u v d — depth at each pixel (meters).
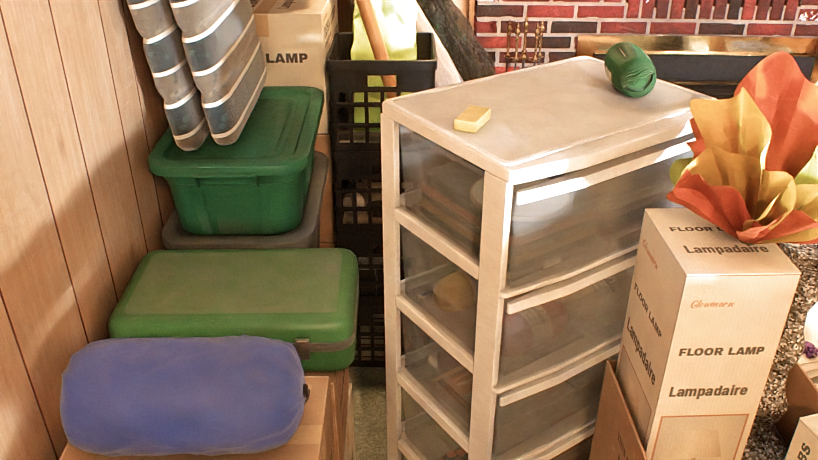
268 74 2.339
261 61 2.178
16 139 1.252
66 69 1.439
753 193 1.021
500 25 3.122
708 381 1.128
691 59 3.165
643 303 1.211
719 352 1.099
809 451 1.097
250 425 1.245
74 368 1.263
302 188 1.956
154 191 1.957
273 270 1.729
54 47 1.388
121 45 1.722
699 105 1.043
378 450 2.362
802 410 1.349
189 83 1.825
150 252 1.803
